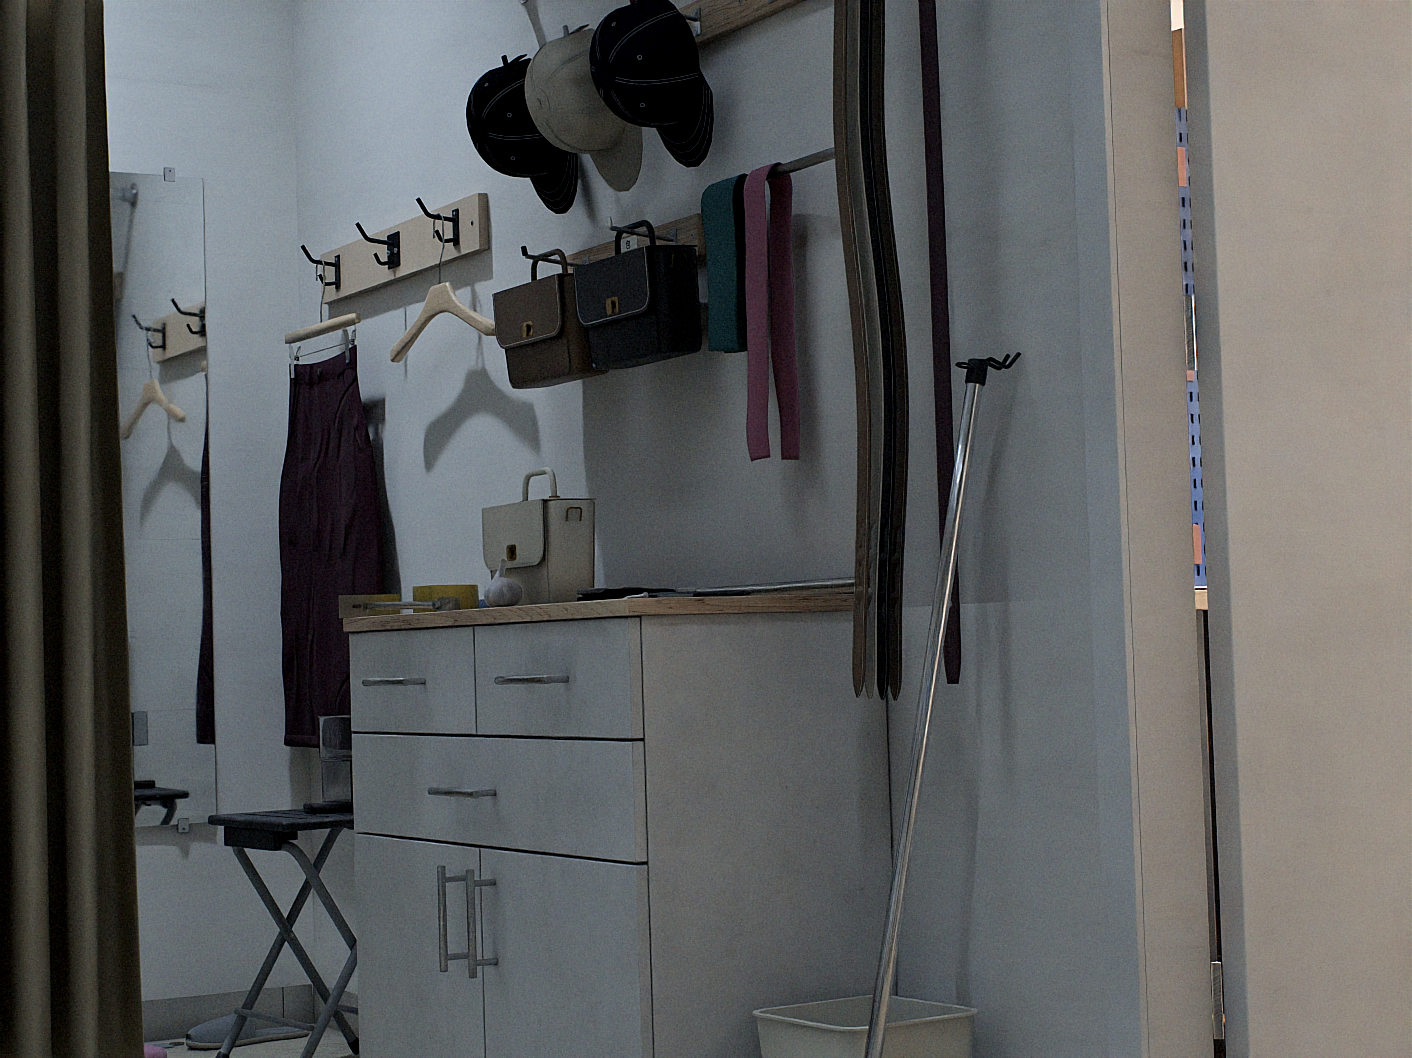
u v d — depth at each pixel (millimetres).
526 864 3406
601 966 3225
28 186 3700
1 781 3814
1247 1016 2934
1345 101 3117
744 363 3675
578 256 4077
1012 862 3135
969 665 3210
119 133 4976
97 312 3936
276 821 4269
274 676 5078
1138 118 2992
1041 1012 3086
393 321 4749
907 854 2985
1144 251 2984
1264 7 3048
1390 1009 3066
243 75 5119
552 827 3341
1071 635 3036
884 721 3357
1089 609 3007
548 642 3350
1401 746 3104
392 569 4754
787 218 3520
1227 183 2995
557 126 3834
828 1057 3043
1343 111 3114
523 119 3985
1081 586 3020
